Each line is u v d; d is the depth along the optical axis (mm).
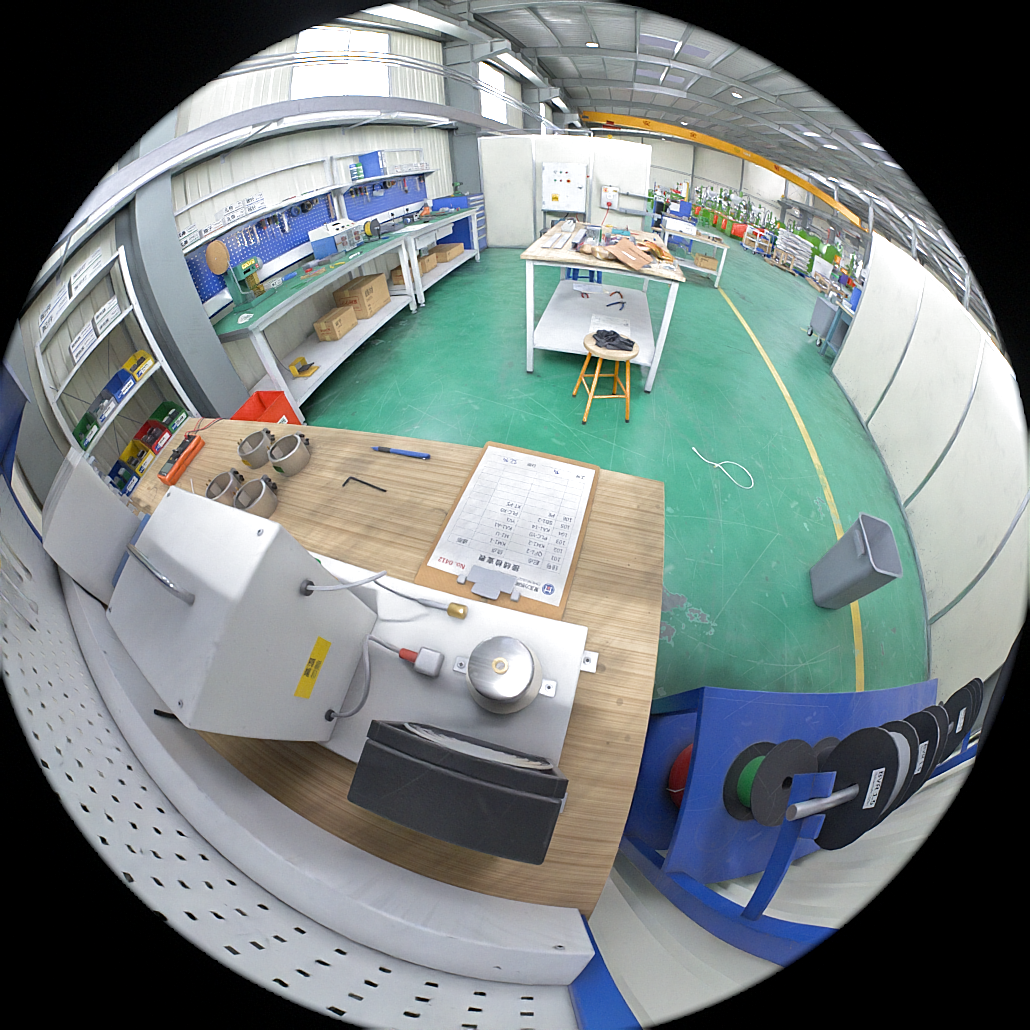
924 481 1146
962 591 570
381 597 459
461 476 617
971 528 535
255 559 225
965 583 548
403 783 203
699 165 15011
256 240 1527
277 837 172
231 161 789
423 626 434
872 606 1126
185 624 192
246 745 349
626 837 538
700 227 8764
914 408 1196
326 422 2036
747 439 1812
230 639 200
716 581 1319
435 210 3513
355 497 602
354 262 1925
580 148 2815
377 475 629
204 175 676
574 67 3323
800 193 11677
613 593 480
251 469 669
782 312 3391
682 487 1612
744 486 1604
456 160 3348
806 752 333
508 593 485
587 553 519
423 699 380
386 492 604
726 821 358
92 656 209
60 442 594
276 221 1563
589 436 1833
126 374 910
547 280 3389
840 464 1695
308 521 576
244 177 1044
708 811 378
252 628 224
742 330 2781
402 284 3053
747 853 301
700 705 498
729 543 1418
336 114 940
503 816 189
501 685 313
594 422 1899
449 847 293
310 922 98
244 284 1475
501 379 2175
